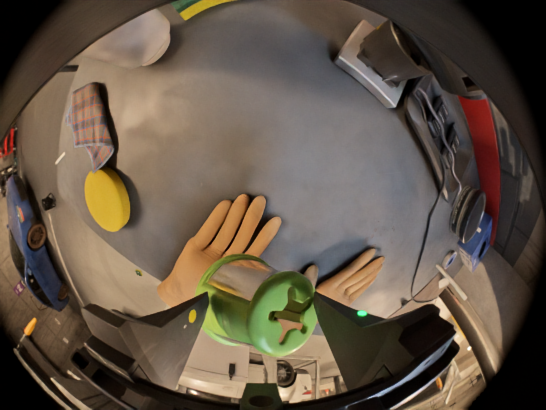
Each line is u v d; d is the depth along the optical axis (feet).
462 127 0.351
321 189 0.595
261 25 0.351
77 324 11.693
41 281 3.744
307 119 0.498
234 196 0.610
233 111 0.491
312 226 0.657
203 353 3.368
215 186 0.595
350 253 0.717
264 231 0.616
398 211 0.626
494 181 0.323
